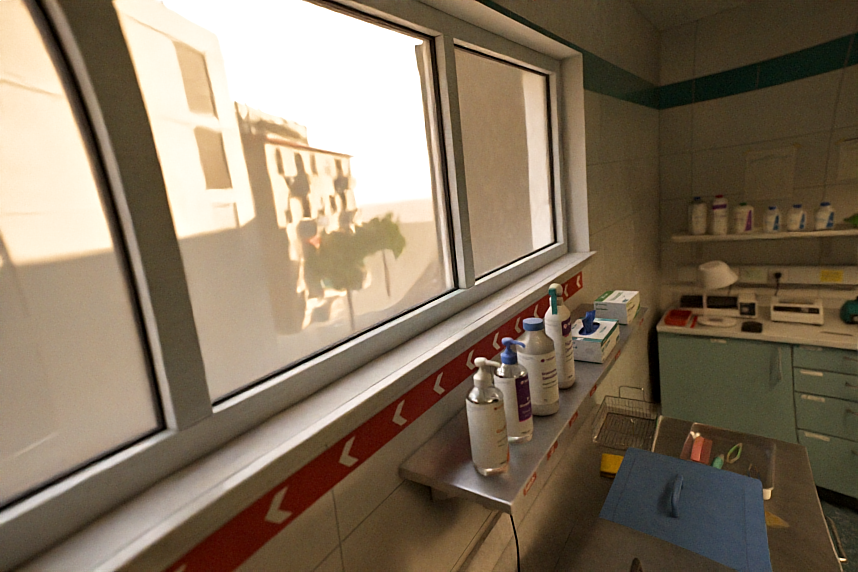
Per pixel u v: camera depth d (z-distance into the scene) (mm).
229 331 803
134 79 652
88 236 644
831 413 2635
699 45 3089
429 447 1026
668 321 2948
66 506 608
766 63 2948
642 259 2947
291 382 860
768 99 2967
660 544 970
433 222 1302
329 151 984
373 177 1096
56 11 609
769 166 3017
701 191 3225
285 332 895
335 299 999
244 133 824
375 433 910
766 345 2698
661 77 3224
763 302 3159
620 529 1010
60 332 624
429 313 1219
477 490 872
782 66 2918
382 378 931
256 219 843
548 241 2023
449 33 1285
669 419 1909
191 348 711
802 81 2890
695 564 929
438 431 1086
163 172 717
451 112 1298
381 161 1119
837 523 2672
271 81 870
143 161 658
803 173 2951
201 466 701
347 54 1027
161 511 615
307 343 939
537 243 1924
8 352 593
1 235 587
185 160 743
